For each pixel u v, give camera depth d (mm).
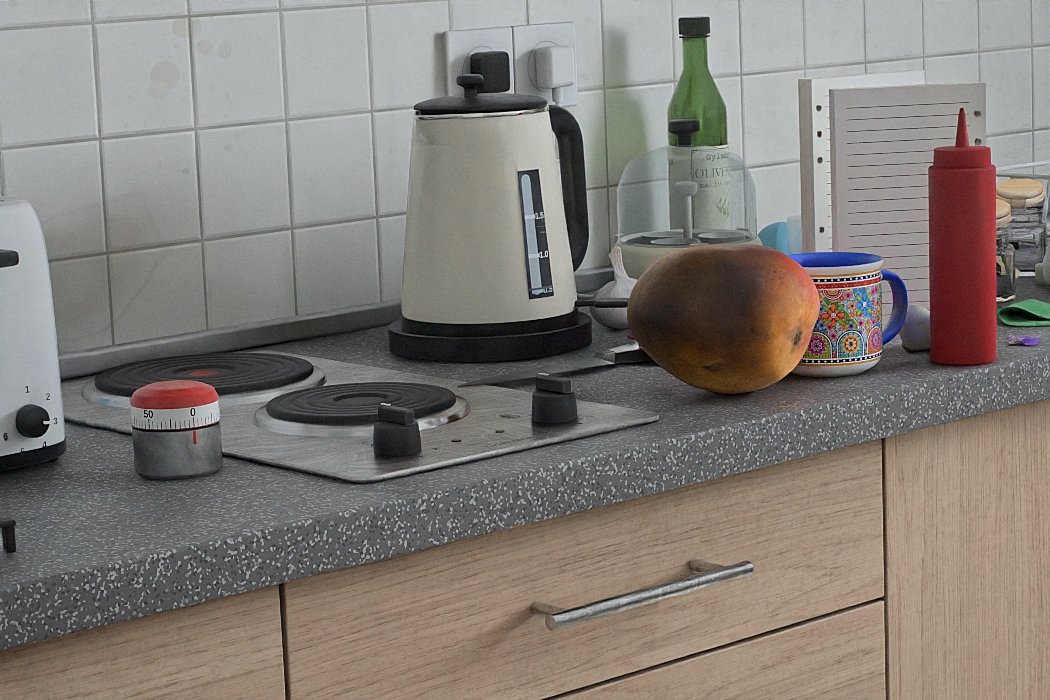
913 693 2162
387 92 2467
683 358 2010
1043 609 2270
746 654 2021
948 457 2162
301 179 2410
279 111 2386
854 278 2086
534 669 1874
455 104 2261
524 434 1899
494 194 2241
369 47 2448
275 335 2386
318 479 1797
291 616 1723
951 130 2295
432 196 2253
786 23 2821
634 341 2326
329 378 2168
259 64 2366
